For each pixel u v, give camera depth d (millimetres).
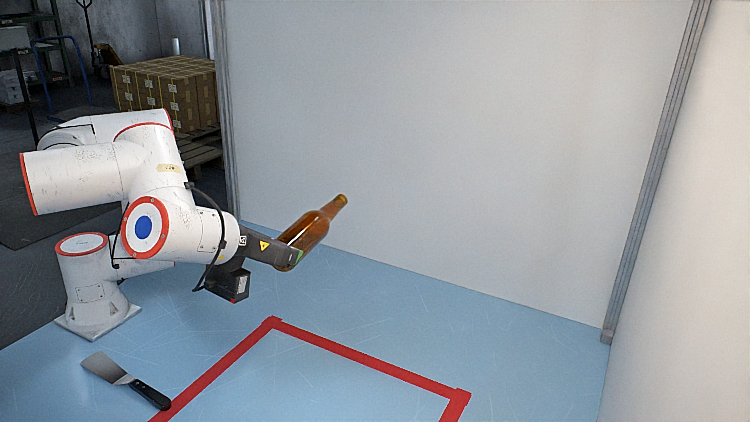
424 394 1204
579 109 1258
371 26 1424
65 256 1264
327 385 1218
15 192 3936
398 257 1671
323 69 1544
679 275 508
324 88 1566
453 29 1326
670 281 561
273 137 1726
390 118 1501
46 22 7108
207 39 8239
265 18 1571
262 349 1320
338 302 1507
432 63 1384
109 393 1174
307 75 1577
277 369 1259
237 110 1755
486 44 1302
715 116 548
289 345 1337
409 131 1489
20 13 6650
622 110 1215
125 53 8248
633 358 733
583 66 1219
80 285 1299
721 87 560
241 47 1651
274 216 1857
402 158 1531
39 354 1276
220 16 1630
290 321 1423
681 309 447
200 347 1318
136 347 1310
